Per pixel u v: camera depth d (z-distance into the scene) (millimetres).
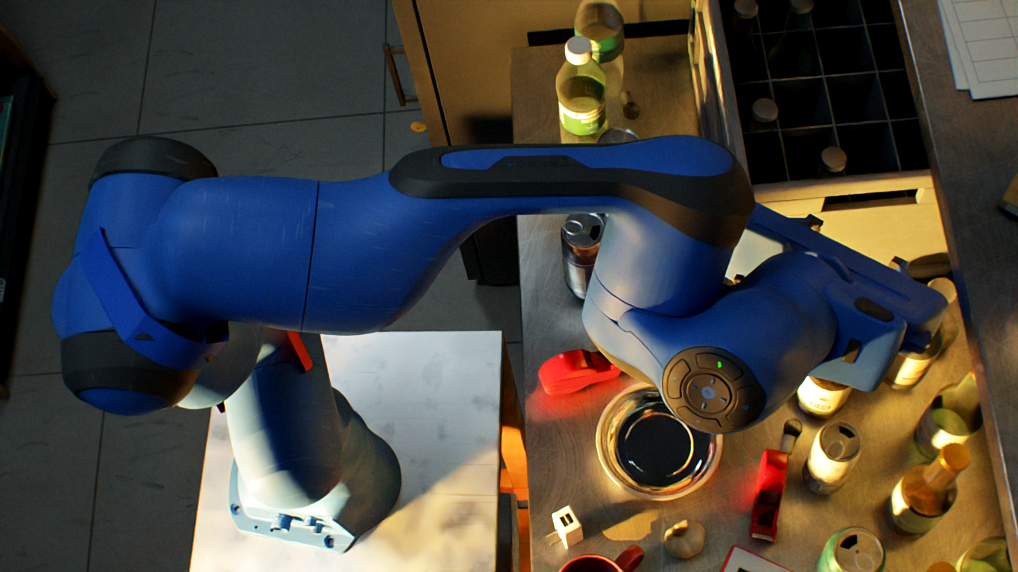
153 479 2407
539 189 812
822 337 879
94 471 2427
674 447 1427
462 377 1560
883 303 940
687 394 821
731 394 807
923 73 978
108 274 845
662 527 1399
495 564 1458
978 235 909
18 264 2666
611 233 862
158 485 2400
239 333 1071
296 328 841
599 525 1407
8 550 2369
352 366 1582
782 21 1627
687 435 1431
